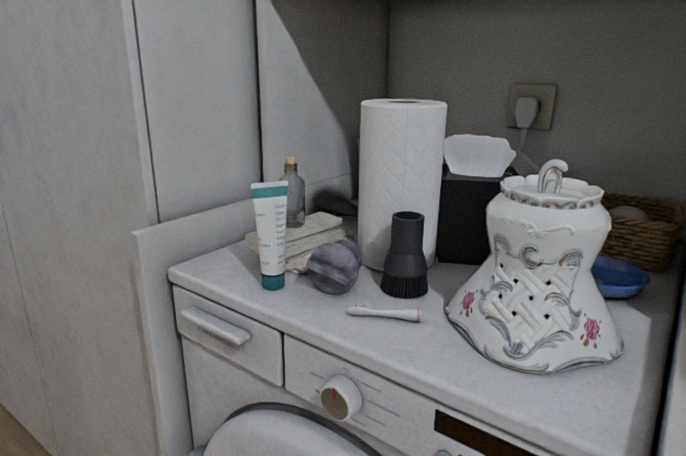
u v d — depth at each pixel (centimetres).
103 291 87.1
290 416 59.4
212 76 74.9
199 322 63.3
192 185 76.0
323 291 61.1
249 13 78.1
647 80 79.1
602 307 48.2
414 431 48.3
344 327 53.5
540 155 92.2
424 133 60.9
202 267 68.6
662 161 80.7
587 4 81.4
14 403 145.6
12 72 86.5
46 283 103.4
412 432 48.5
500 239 47.7
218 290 62.3
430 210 65.4
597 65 82.8
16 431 152.8
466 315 51.7
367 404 51.4
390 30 104.3
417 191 63.2
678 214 69.4
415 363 47.2
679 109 77.5
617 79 81.5
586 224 44.2
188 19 69.5
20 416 145.3
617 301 60.0
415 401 47.2
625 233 68.4
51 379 118.2
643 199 78.1
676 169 79.8
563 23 84.2
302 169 90.6
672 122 78.5
